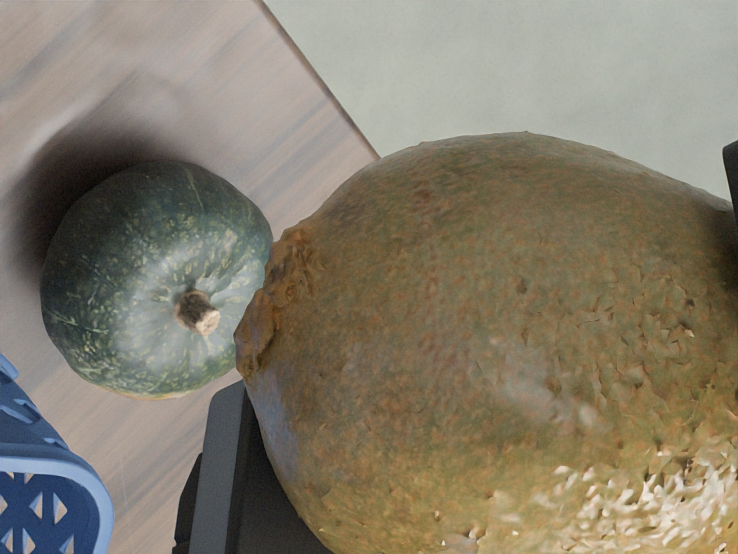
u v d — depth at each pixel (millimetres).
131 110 409
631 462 111
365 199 118
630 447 111
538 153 120
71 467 313
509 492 111
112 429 457
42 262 416
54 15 382
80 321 384
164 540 490
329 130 449
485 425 110
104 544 328
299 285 119
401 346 110
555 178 116
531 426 109
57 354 433
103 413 452
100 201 387
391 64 1367
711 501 114
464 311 110
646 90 1560
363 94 1366
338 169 457
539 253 111
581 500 111
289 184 450
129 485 471
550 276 111
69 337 389
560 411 109
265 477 136
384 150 1410
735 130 1667
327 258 117
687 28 1550
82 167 409
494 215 112
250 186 443
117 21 393
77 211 389
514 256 111
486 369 109
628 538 114
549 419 109
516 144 121
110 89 402
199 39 410
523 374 109
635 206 115
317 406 115
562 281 111
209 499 135
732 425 113
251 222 403
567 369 110
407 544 118
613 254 112
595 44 1490
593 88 1517
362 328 112
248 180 441
